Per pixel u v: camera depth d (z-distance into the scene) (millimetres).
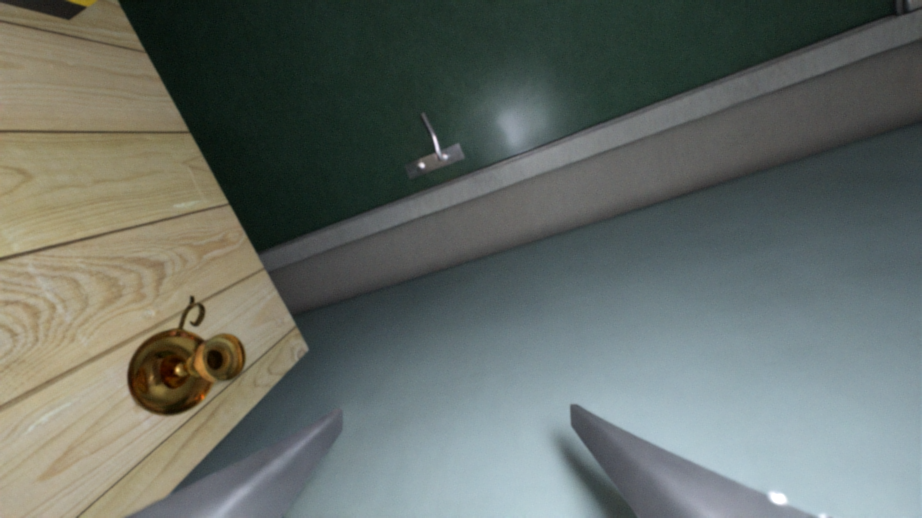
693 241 645
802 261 478
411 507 347
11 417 272
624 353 439
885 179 600
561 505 296
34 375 289
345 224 1051
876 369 306
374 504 366
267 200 1081
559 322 558
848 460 253
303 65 936
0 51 330
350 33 894
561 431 365
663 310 490
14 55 338
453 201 979
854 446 259
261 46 936
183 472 367
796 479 253
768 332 387
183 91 1007
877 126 796
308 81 947
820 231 528
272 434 561
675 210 818
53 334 307
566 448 345
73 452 297
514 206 975
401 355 649
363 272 1112
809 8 748
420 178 989
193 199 470
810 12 750
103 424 320
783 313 404
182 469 367
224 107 1005
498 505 317
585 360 453
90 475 303
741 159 857
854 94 783
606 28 811
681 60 811
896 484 231
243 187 1079
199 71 982
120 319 355
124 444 330
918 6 708
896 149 691
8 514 257
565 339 511
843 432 270
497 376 489
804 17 754
